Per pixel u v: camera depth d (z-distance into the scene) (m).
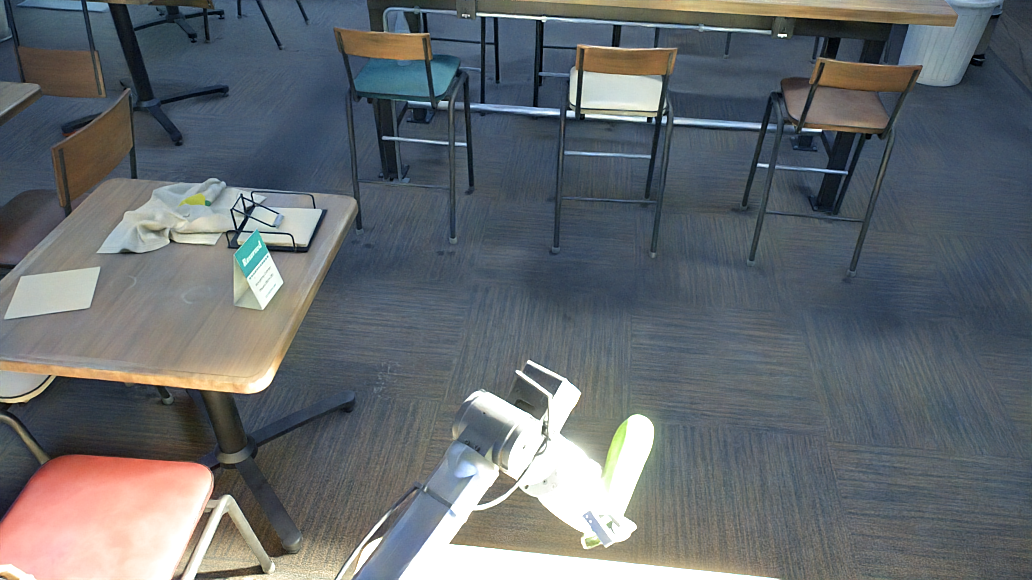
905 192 3.577
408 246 3.146
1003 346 2.769
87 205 1.990
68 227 1.913
